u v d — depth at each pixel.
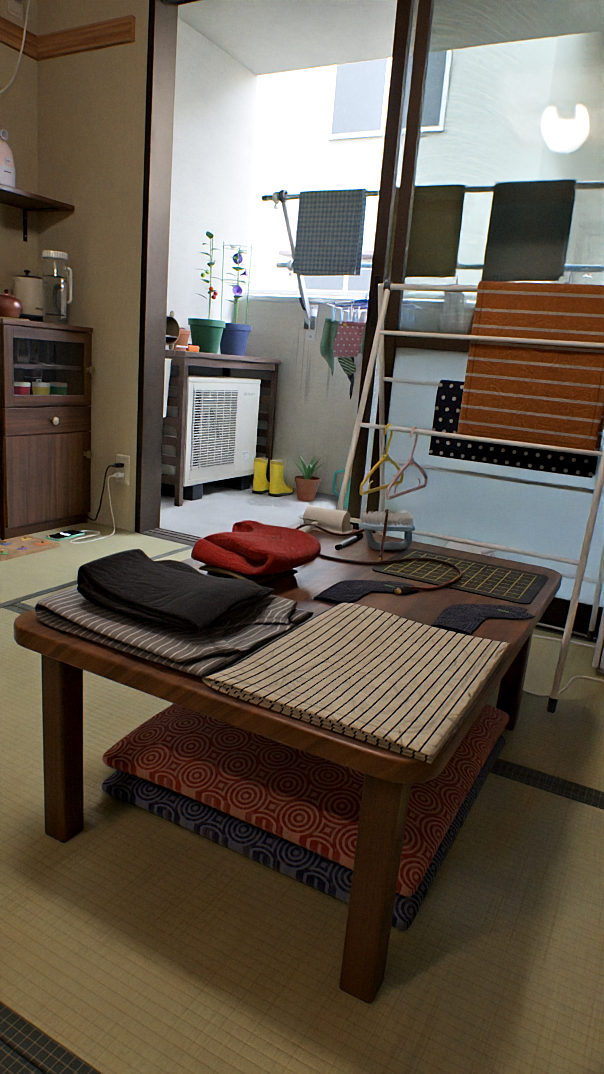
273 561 1.131
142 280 2.604
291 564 1.168
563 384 1.660
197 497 3.577
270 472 3.808
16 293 2.650
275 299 3.968
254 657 0.866
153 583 0.960
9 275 2.742
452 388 1.868
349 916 0.795
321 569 1.308
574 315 1.621
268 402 4.009
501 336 1.709
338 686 0.812
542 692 1.672
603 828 1.168
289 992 0.814
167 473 3.519
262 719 0.755
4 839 1.029
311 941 0.891
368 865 0.769
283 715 0.755
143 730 1.180
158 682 0.821
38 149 2.738
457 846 1.097
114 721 1.386
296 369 3.994
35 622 0.950
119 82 2.498
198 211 3.666
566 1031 0.789
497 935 0.924
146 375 2.695
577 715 1.568
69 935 0.869
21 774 1.189
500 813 1.189
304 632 0.960
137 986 0.805
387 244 2.200
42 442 2.625
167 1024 0.762
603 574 1.917
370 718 0.741
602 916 0.970
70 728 0.996
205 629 0.935
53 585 2.141
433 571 1.346
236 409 3.747
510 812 1.194
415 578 1.291
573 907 0.984
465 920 0.946
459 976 0.855
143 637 0.873
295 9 3.107
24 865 0.980
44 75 2.657
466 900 0.983
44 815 1.041
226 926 0.904
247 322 4.092
